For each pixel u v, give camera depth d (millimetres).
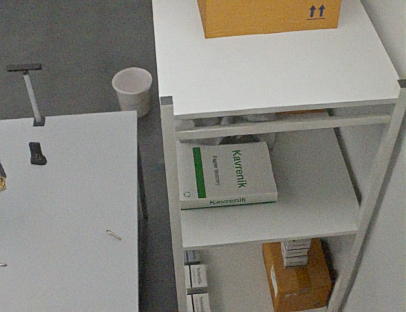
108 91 4542
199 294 2285
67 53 4868
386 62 1454
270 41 1515
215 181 1835
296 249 2116
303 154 1968
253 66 1450
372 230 1775
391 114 1416
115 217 2668
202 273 2346
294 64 1453
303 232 1765
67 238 2598
